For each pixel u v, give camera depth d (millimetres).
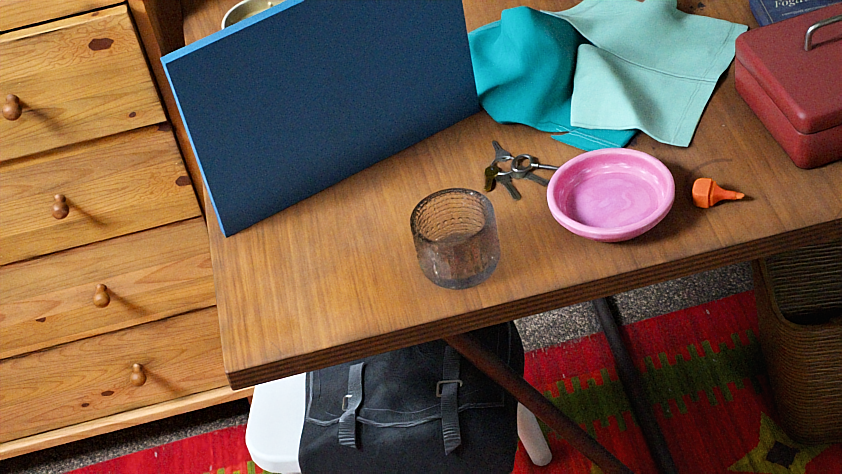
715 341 2206
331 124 1442
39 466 2250
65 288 1986
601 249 1356
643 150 1450
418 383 1553
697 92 1500
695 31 1576
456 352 1568
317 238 1434
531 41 1529
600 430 2117
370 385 1573
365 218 1444
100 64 1739
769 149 1420
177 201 1916
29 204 1872
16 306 1991
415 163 1494
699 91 1500
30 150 1804
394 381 1553
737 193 1365
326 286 1381
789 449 2038
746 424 2081
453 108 1517
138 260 1978
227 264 1427
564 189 1406
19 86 1738
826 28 1431
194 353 2125
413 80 1466
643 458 2067
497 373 1455
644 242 1353
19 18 1691
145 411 2177
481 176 1462
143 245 1961
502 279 1348
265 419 1651
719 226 1353
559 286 1330
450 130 1525
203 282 2028
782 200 1365
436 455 1537
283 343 1334
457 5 1441
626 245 1354
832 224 1341
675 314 2259
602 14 1626
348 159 1481
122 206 1903
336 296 1368
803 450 2033
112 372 2118
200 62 1321
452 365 1563
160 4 1895
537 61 1525
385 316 1338
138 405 2176
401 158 1504
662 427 2102
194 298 2046
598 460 1664
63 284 1981
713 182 1375
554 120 1499
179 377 2153
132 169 1866
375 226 1432
